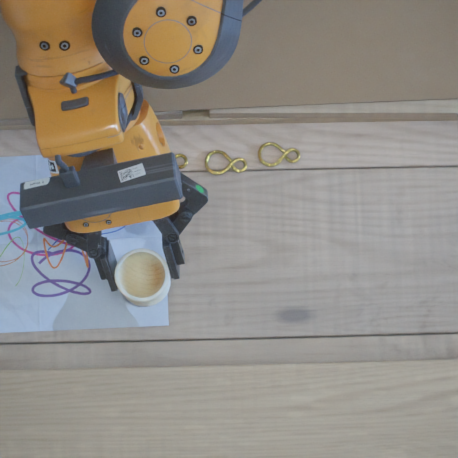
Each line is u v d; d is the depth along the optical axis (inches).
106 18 30.35
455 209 43.11
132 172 35.27
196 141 43.40
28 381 41.01
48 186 35.57
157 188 35.07
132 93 35.67
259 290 42.52
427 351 42.24
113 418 40.84
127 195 35.17
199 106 42.04
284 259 42.72
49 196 35.30
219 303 42.42
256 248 42.77
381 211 43.06
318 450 40.75
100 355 42.06
